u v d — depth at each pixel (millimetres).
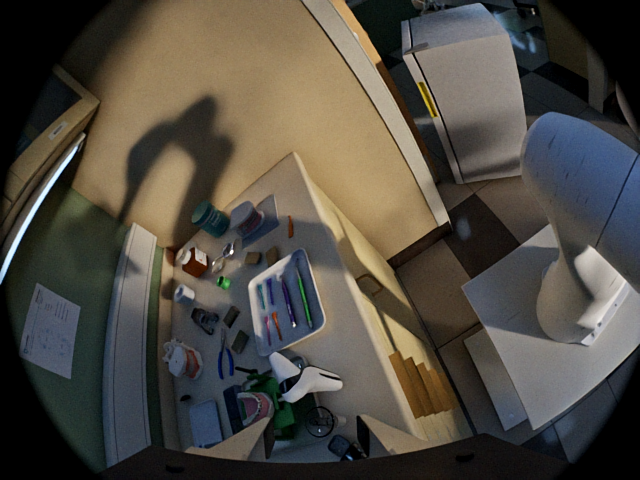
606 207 154
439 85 1034
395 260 1480
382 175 1077
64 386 388
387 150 1001
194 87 656
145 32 486
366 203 1156
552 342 399
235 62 646
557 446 679
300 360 519
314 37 655
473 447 71
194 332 737
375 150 988
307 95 781
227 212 936
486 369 1039
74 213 662
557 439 697
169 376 693
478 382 1040
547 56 1572
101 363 525
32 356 345
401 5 2359
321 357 504
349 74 764
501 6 2260
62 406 351
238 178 912
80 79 482
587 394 713
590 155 162
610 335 326
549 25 1149
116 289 660
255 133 820
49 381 356
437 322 1283
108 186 750
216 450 89
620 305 333
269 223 770
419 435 363
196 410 592
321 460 398
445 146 1333
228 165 867
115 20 418
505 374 980
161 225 932
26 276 418
